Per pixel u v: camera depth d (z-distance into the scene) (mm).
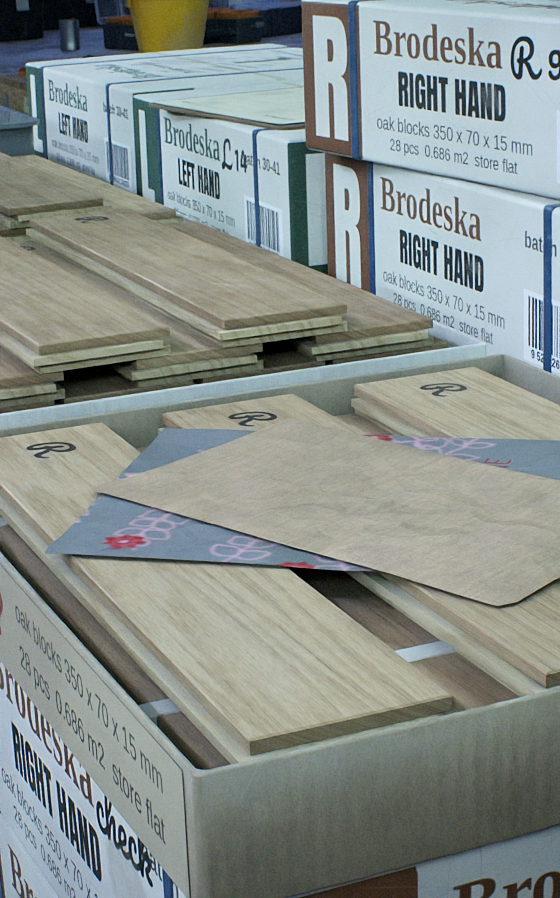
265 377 970
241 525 746
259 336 977
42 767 764
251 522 749
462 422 882
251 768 552
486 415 892
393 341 1008
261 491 788
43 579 745
